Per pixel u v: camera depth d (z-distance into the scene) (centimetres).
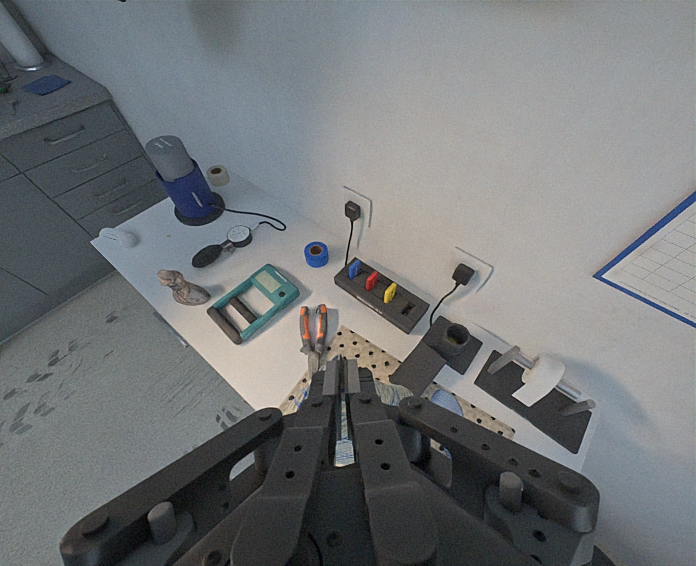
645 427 59.2
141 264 80.9
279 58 56.0
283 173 83.1
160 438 136.0
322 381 13.8
